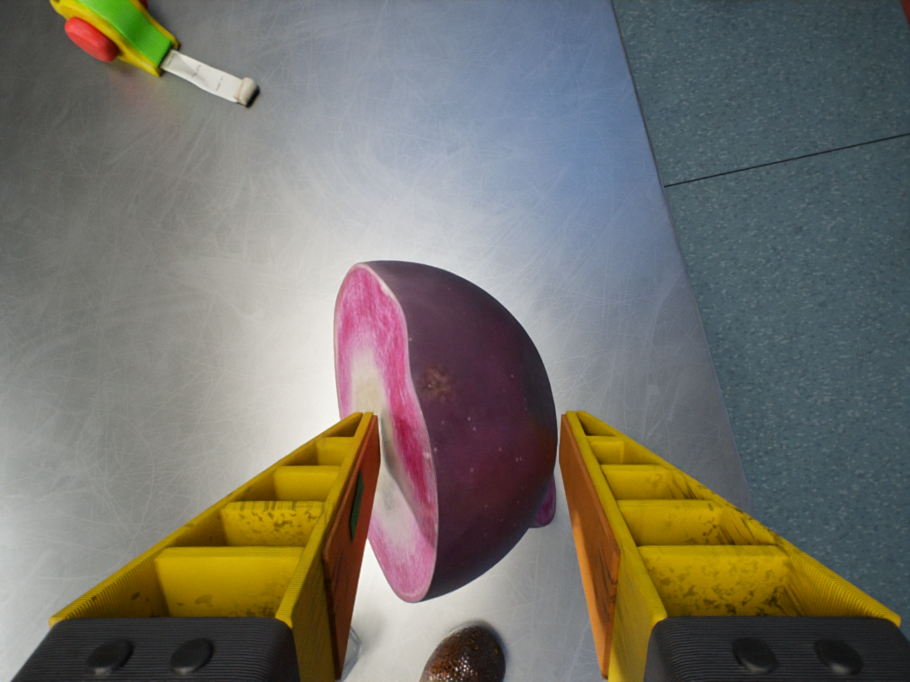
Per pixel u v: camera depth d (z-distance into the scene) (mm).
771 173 1463
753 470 1350
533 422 132
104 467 513
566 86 550
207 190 551
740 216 1449
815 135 1473
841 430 1354
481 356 127
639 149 536
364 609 483
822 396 1369
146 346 529
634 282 516
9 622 495
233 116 562
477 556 128
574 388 503
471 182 539
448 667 433
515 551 484
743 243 1438
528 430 130
